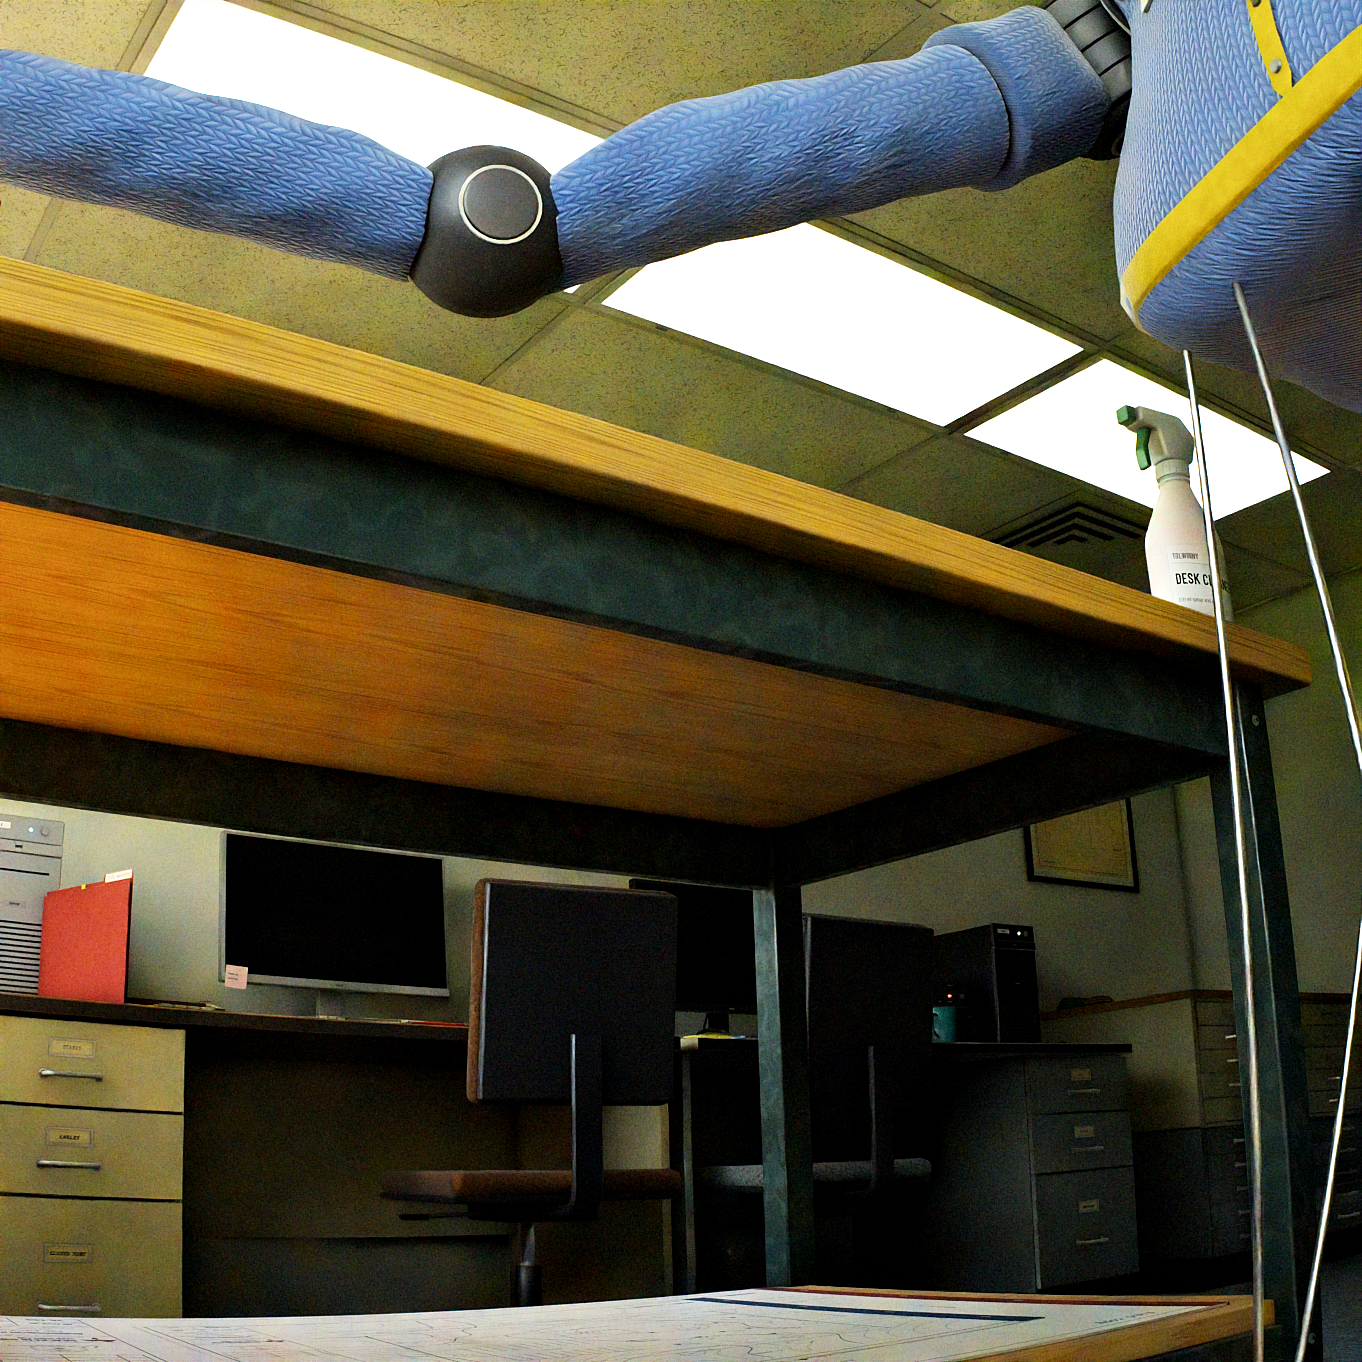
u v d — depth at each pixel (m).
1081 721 1.151
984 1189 3.802
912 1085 3.303
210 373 0.748
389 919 3.467
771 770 1.539
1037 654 1.139
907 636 1.056
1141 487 4.534
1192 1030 4.246
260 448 0.794
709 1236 3.963
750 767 1.526
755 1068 3.827
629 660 1.200
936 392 3.955
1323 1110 4.558
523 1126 3.575
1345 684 0.731
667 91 2.788
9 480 0.704
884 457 4.339
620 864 1.663
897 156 1.044
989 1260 3.740
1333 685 5.223
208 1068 3.196
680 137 0.982
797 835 1.767
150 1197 2.422
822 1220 4.200
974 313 3.575
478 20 2.571
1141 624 1.165
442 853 1.547
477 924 2.728
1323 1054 4.633
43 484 0.715
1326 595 0.761
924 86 1.044
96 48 2.545
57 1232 2.308
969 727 1.409
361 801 1.498
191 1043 2.917
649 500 0.917
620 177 0.965
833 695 1.303
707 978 3.947
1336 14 0.743
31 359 0.721
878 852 1.647
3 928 2.643
